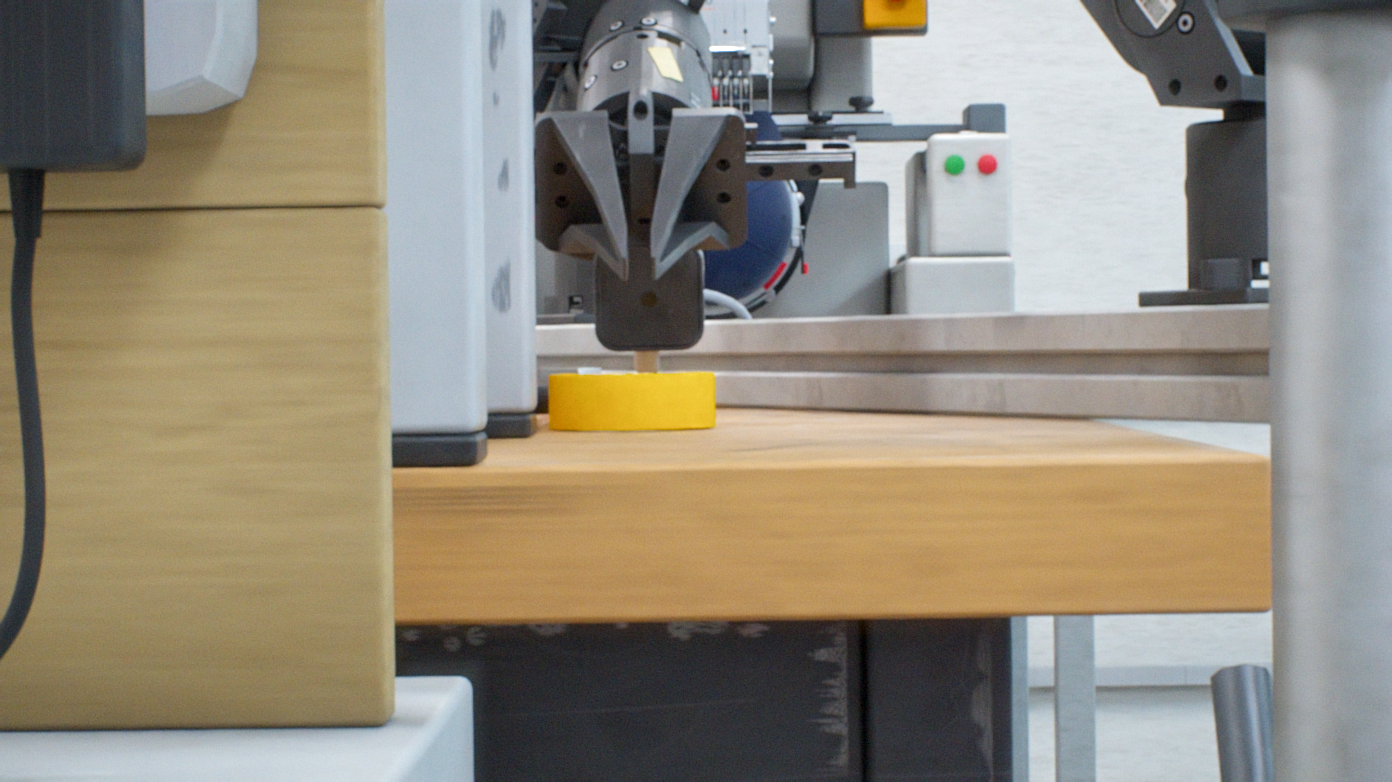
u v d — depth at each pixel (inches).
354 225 24.86
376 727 25.01
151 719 24.94
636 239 50.25
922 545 29.80
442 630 32.53
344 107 24.84
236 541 24.91
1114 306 177.58
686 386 41.13
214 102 24.51
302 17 24.83
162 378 24.89
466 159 29.78
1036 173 177.47
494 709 32.54
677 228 47.11
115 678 24.94
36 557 22.30
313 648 24.92
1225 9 14.88
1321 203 14.59
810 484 29.79
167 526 24.91
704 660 32.51
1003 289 129.24
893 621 32.18
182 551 24.92
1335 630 14.59
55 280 24.88
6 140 21.94
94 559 24.92
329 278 24.87
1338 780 14.59
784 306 140.73
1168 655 177.92
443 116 29.75
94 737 24.60
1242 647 177.88
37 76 21.93
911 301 129.29
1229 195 40.75
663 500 29.81
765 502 29.80
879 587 29.81
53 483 24.91
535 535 29.82
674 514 29.81
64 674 24.94
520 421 38.27
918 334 48.04
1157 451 31.19
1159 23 40.99
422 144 29.76
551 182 47.63
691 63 49.60
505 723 32.54
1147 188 177.44
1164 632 177.90
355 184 24.85
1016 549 29.79
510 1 38.18
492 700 32.54
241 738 24.42
